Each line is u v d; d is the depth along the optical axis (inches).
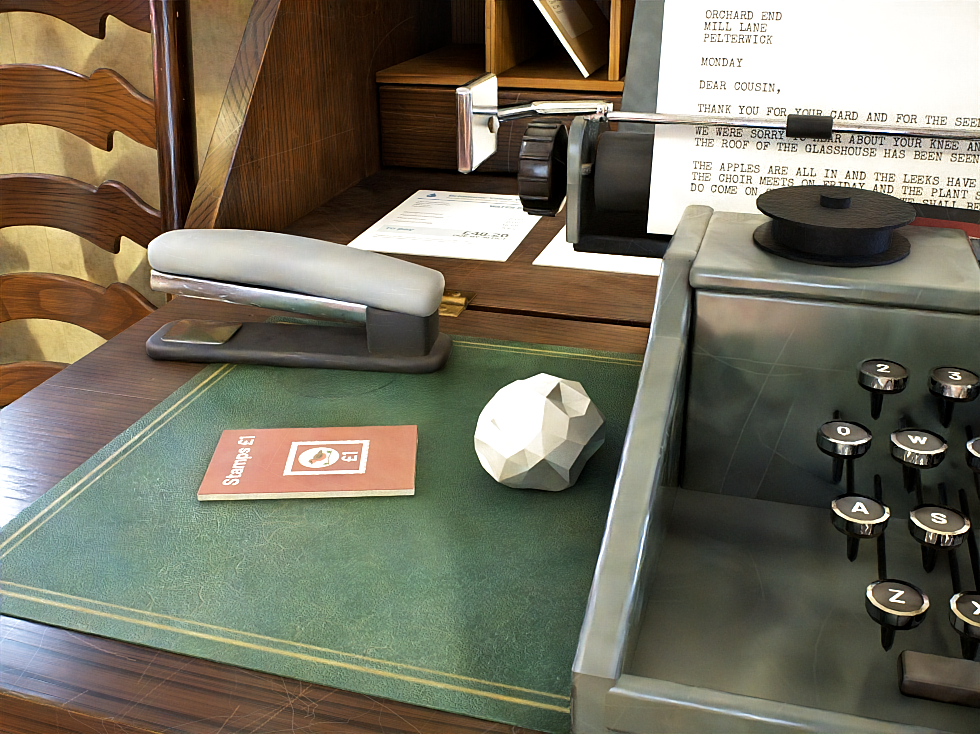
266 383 18.67
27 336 52.29
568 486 15.27
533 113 14.45
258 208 26.14
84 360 19.77
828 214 12.73
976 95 14.21
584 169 16.02
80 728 11.32
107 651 12.14
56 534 14.33
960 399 11.20
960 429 12.36
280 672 11.75
